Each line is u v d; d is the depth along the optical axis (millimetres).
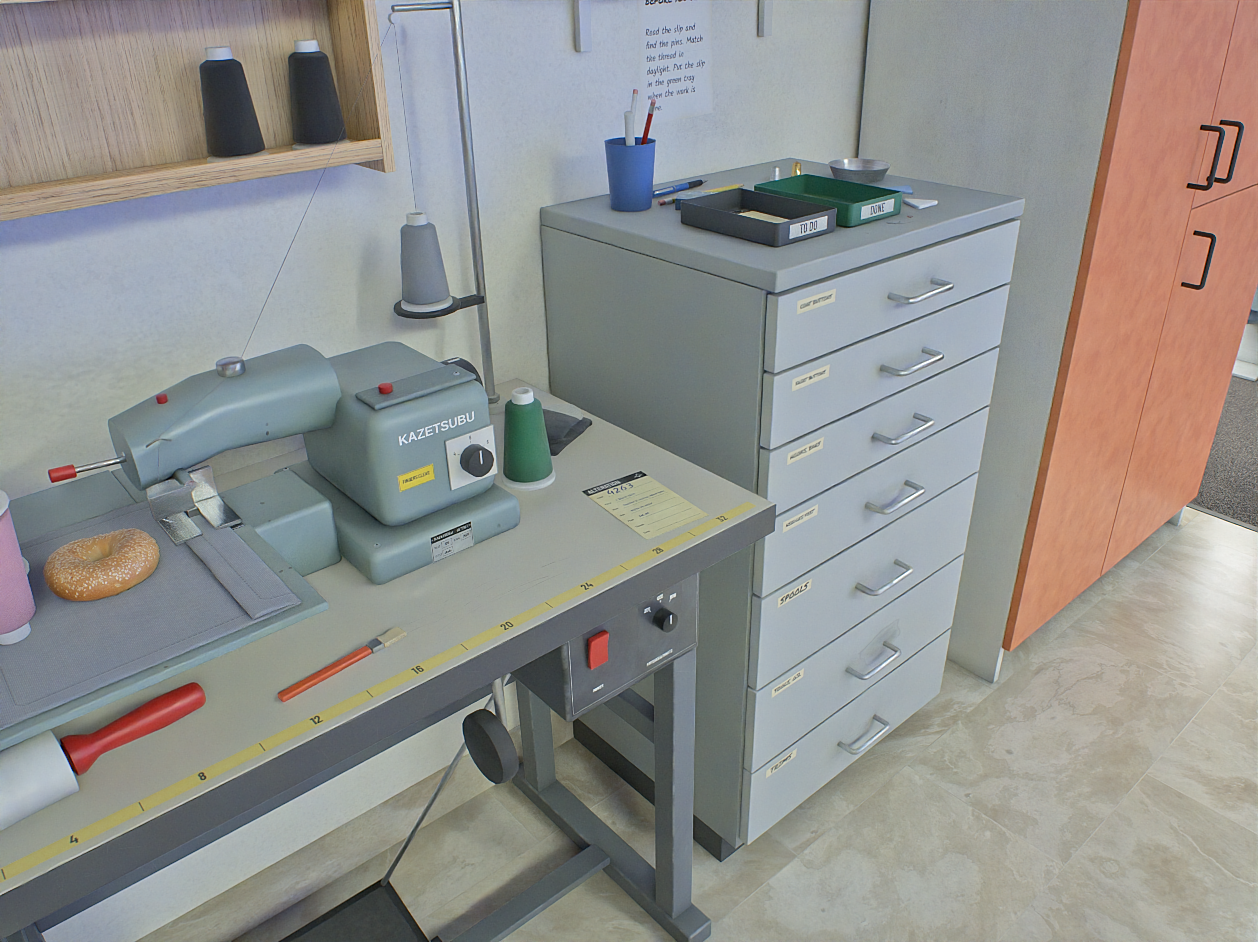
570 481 1148
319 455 1043
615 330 1322
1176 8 1419
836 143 1755
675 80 1448
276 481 1003
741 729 1405
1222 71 1614
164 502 837
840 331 1185
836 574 1388
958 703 1898
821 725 1526
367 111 1077
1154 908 1474
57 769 694
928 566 1582
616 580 965
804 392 1179
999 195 1391
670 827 1342
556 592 949
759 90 1579
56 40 913
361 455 948
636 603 990
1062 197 1519
